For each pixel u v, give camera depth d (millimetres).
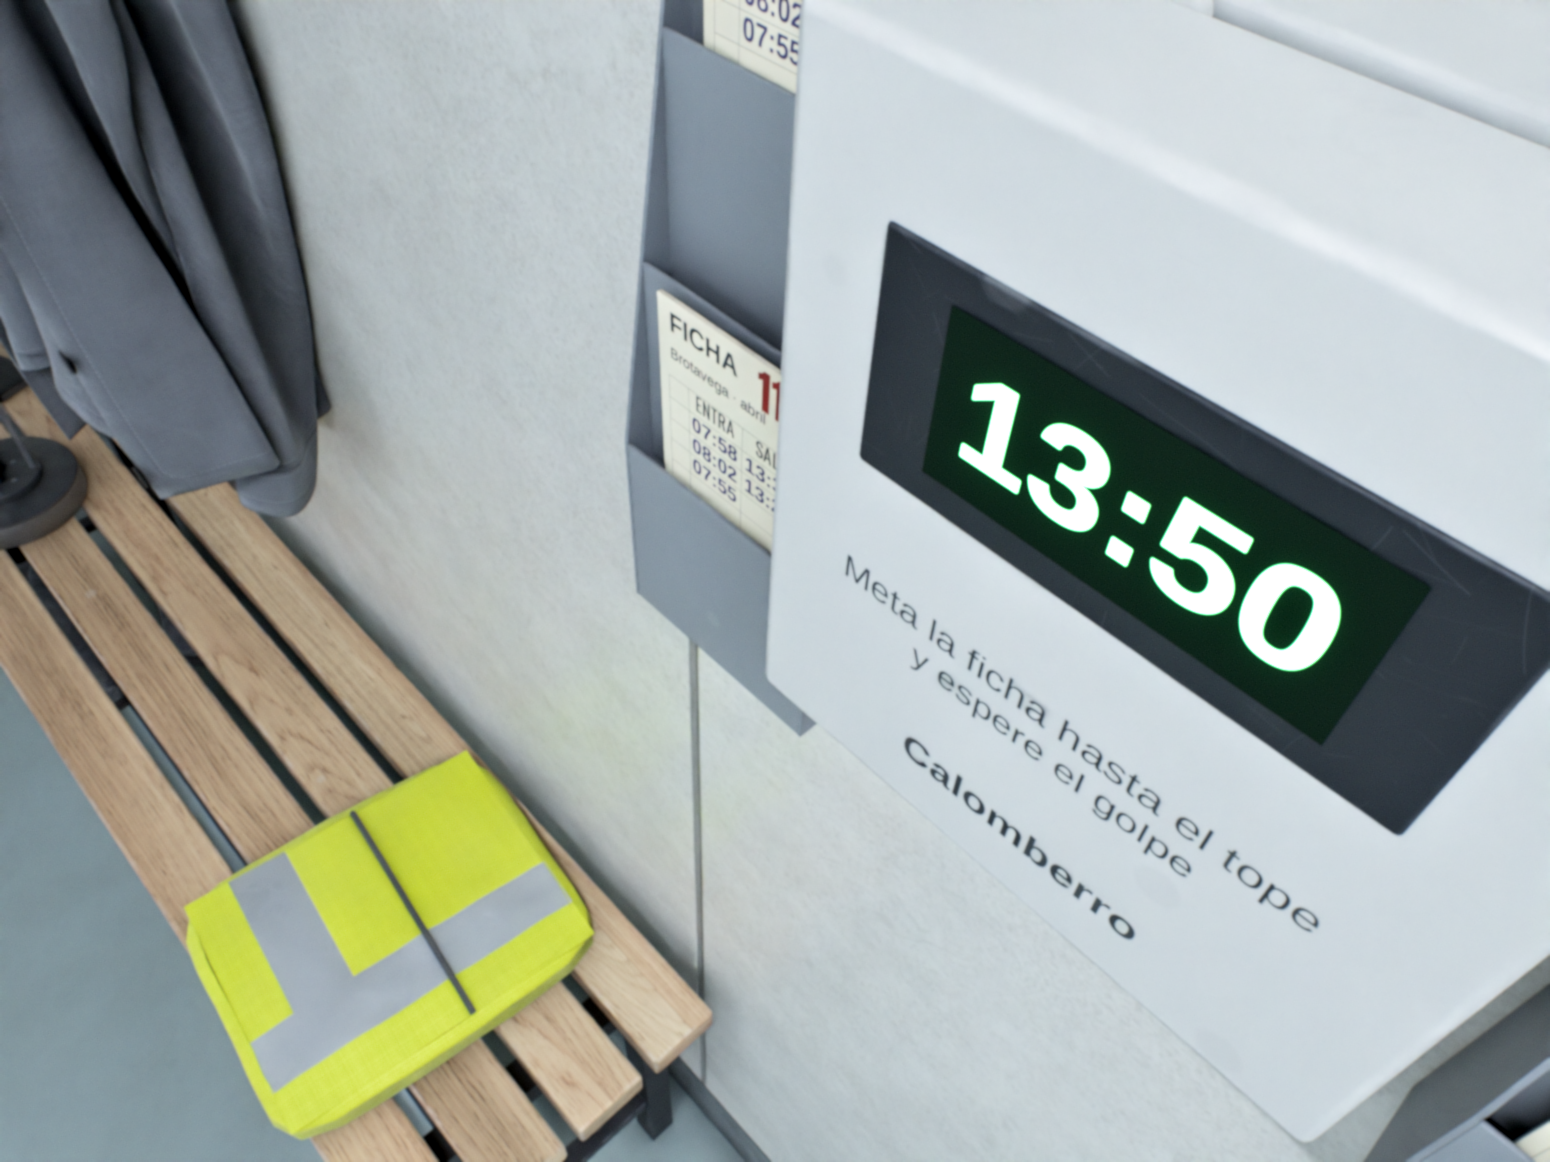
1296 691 217
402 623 1251
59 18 657
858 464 285
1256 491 201
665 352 456
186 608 1292
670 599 555
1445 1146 346
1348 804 224
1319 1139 498
